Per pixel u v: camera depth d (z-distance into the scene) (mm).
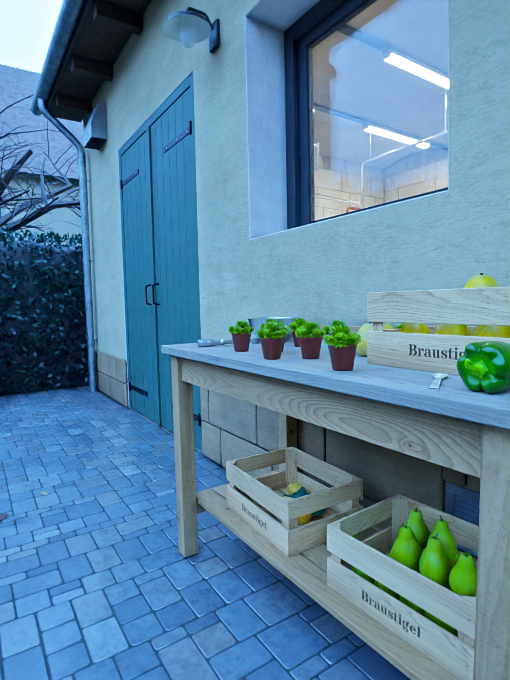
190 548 1670
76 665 1159
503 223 1166
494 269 1195
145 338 3655
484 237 1212
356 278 1624
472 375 689
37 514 2031
